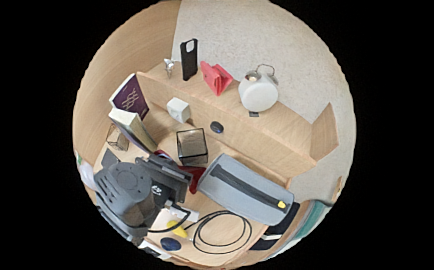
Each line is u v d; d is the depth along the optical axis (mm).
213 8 250
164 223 256
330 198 392
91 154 280
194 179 342
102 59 166
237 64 397
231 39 342
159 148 388
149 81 382
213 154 393
